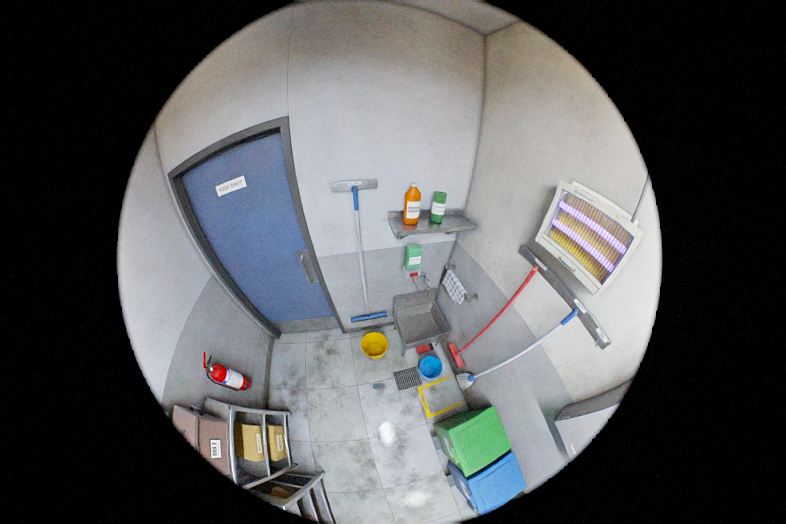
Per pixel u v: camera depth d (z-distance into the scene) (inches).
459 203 41.21
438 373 51.55
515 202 25.42
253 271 40.70
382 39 11.68
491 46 10.33
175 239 17.30
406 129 26.30
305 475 16.92
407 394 49.87
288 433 30.11
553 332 16.60
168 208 13.78
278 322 60.23
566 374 12.61
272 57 8.72
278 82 13.20
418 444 32.60
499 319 33.13
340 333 71.42
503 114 19.85
